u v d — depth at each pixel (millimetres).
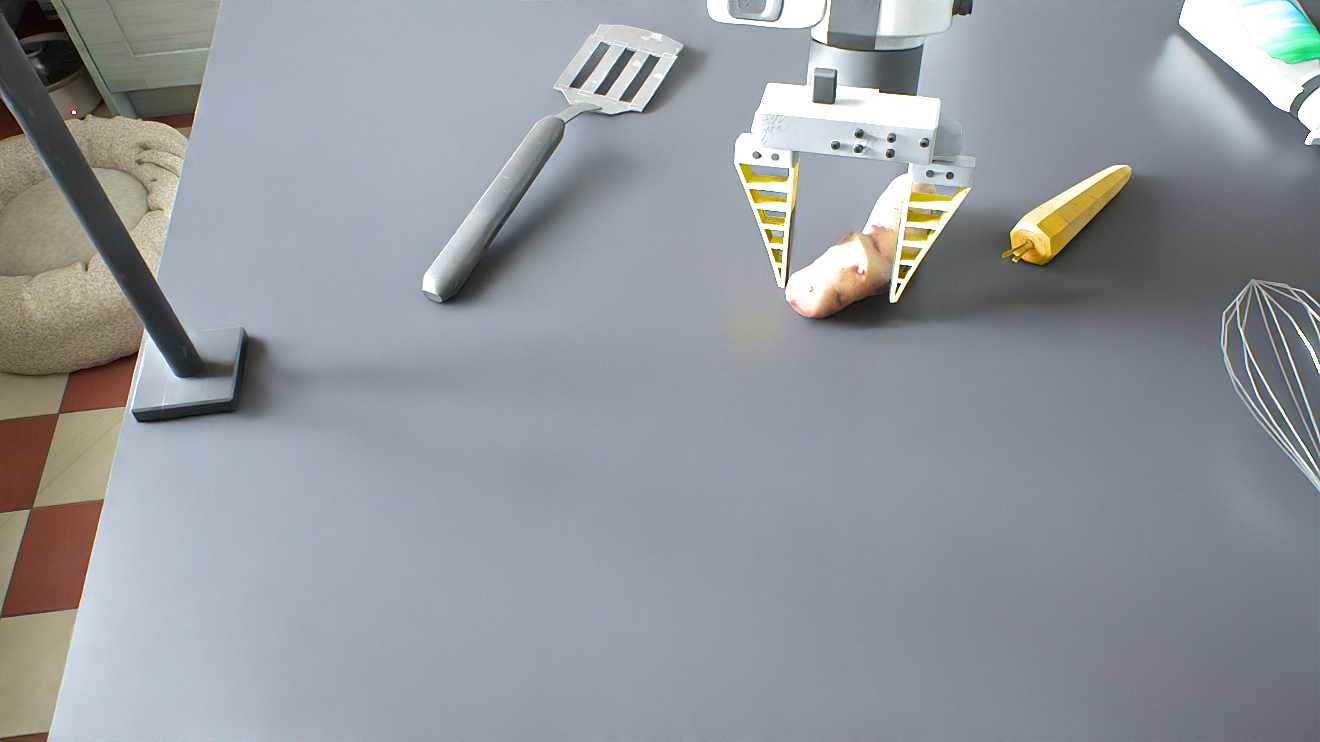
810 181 762
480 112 824
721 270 710
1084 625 545
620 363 663
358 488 612
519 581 571
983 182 755
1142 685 524
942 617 550
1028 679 528
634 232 735
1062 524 582
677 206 750
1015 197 744
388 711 529
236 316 699
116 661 550
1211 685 523
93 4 1870
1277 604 548
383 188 772
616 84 830
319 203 765
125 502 611
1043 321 673
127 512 607
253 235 746
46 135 510
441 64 864
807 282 656
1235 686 522
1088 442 615
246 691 538
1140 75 825
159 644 555
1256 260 699
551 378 657
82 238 1713
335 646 551
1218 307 675
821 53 589
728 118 809
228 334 673
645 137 798
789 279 668
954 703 522
